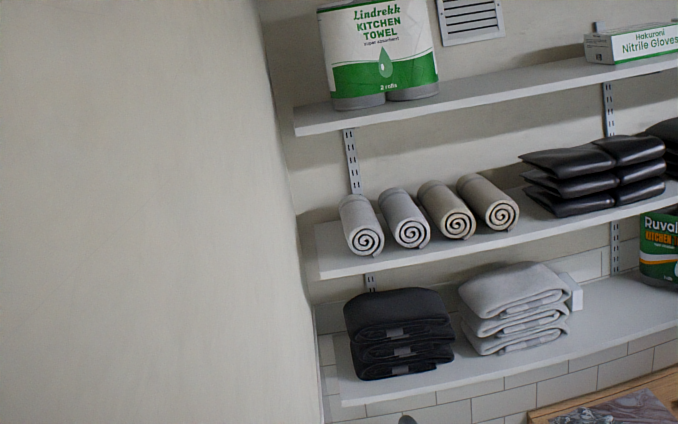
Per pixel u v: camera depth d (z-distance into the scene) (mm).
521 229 1118
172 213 236
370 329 1197
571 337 1174
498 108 1366
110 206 166
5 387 91
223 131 428
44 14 142
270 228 672
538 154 1243
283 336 596
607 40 1121
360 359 1202
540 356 1140
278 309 595
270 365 449
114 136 181
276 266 662
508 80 1180
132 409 147
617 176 1091
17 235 109
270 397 413
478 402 1460
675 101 1335
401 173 1398
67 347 119
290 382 581
